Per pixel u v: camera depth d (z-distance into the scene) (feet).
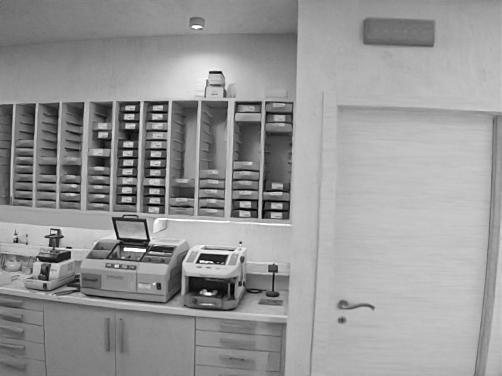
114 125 8.724
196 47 9.385
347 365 6.809
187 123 9.388
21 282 8.627
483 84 6.233
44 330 7.973
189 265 7.743
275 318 7.307
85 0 7.440
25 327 8.030
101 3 7.602
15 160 9.105
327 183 6.526
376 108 6.464
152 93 9.541
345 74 6.511
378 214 6.692
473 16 6.219
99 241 8.636
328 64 6.541
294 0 7.360
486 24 6.195
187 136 9.395
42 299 7.979
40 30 8.988
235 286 7.724
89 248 9.813
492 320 6.236
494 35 6.184
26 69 9.955
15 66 9.996
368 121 6.676
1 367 8.145
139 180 8.680
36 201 9.078
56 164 9.502
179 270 8.588
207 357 7.550
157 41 9.498
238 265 7.756
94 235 9.807
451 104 6.249
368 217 6.713
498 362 6.232
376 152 6.672
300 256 6.671
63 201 9.137
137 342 7.717
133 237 9.098
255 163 8.420
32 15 8.071
